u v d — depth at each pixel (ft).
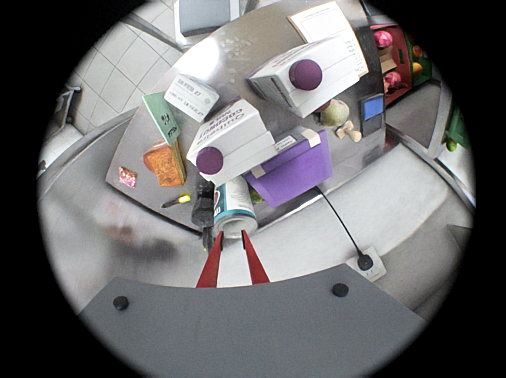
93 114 1.843
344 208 1.293
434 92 0.775
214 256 0.333
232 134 0.419
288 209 1.595
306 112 0.407
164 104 0.691
